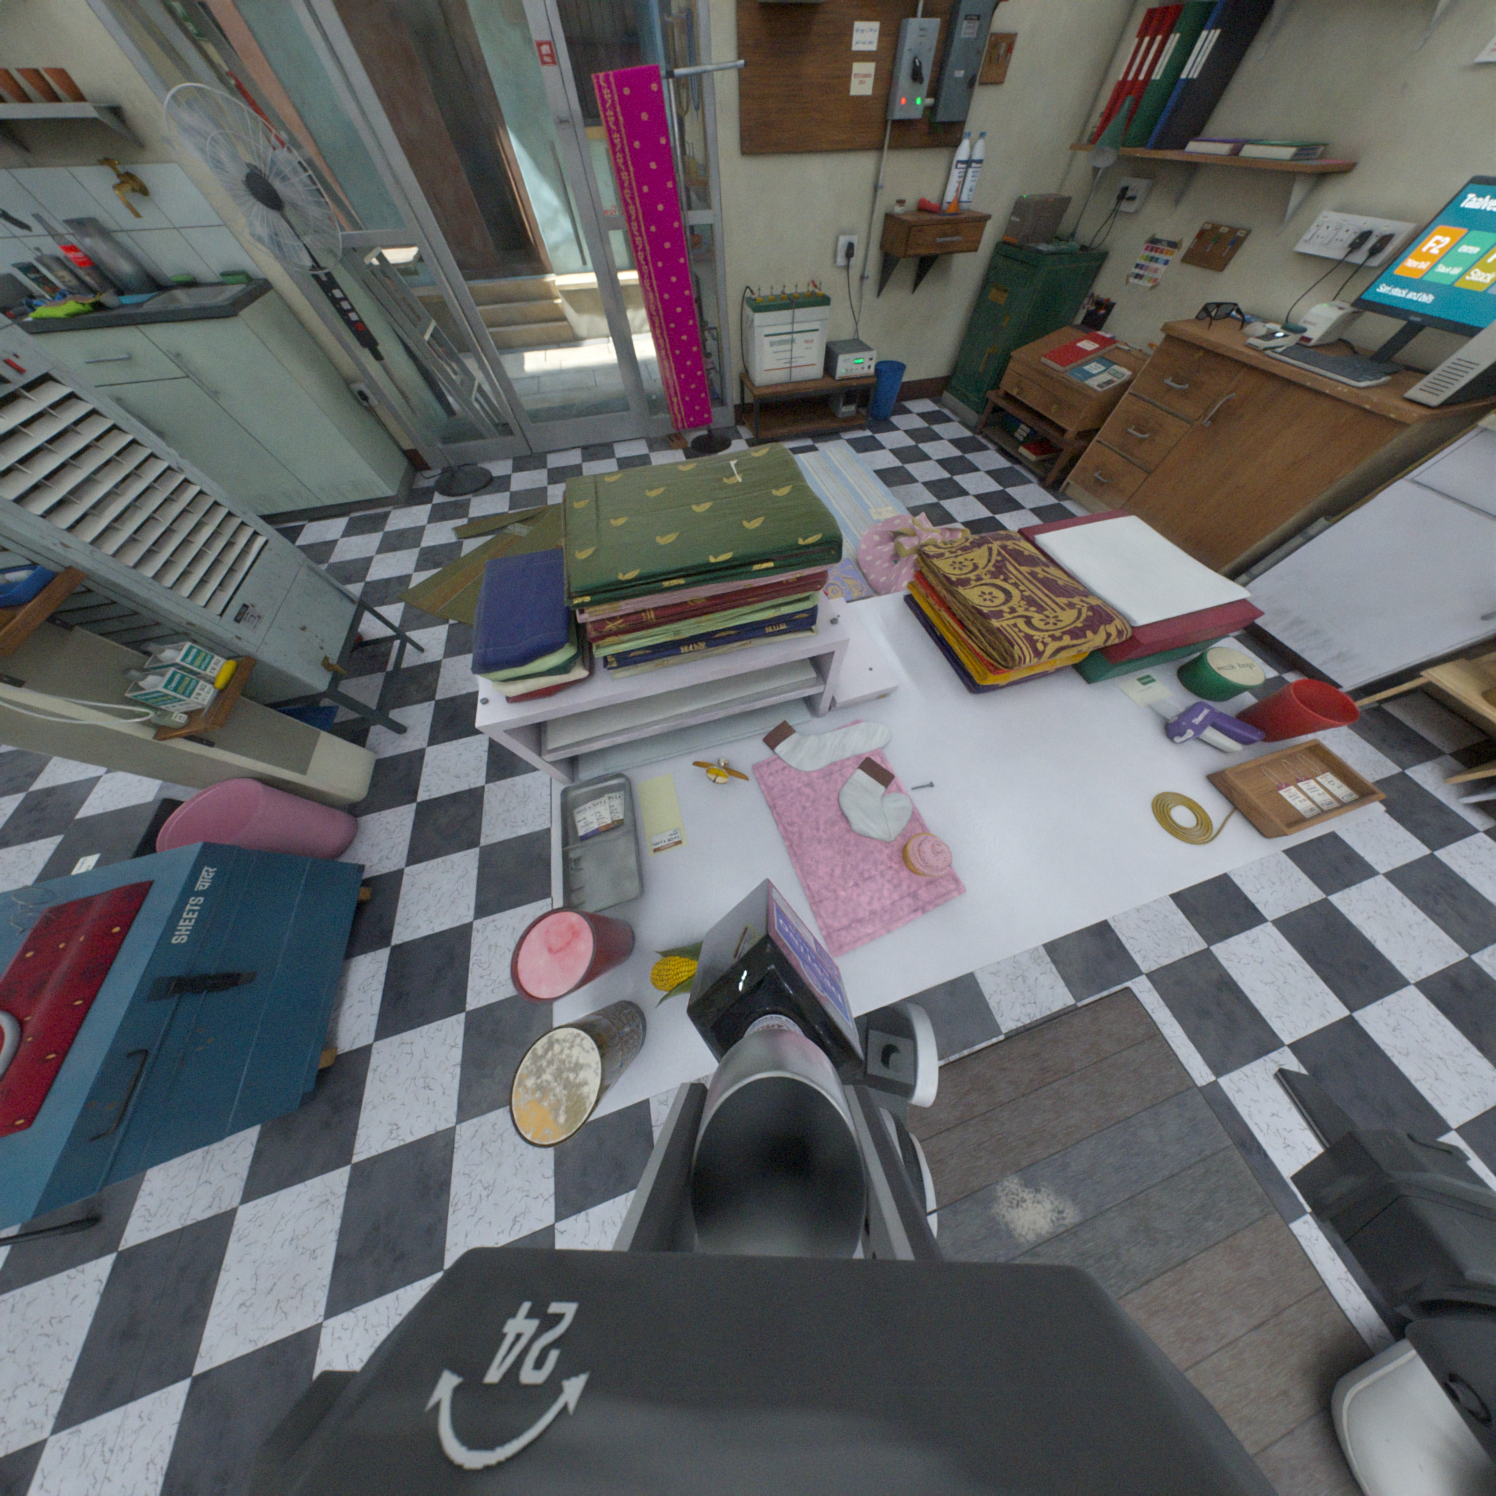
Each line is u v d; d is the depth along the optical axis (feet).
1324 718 1.741
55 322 4.729
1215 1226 2.649
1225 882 3.809
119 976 2.299
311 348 6.187
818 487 4.922
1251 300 5.519
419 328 7.248
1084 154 6.859
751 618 1.357
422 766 4.553
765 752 1.988
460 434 9.064
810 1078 0.270
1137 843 1.731
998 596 1.987
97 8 4.062
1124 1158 2.821
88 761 2.861
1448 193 4.102
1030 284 7.021
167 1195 2.780
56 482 2.521
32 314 4.663
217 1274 2.590
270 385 5.674
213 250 5.386
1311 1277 2.532
